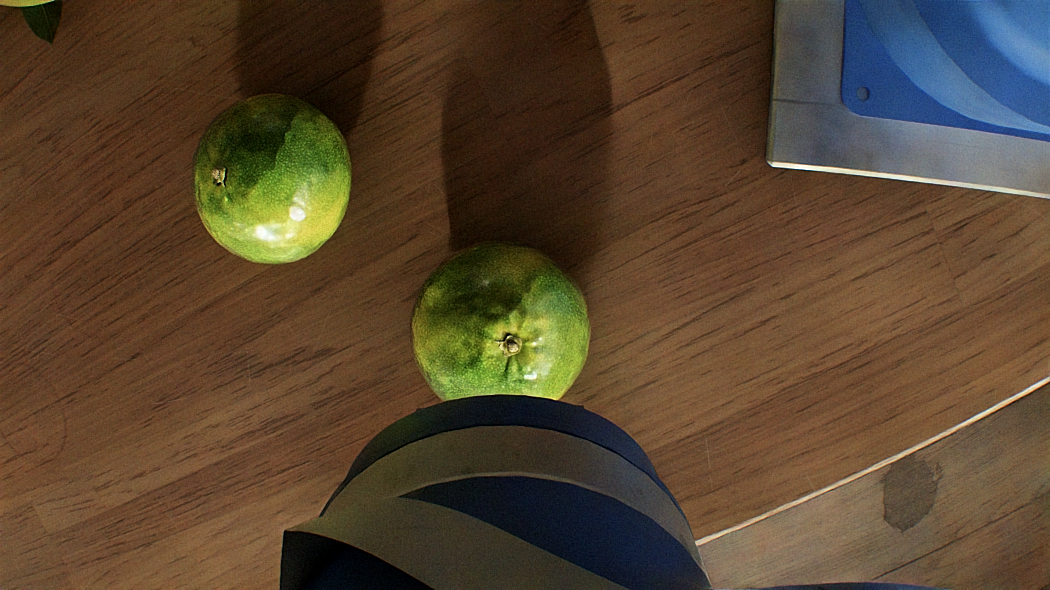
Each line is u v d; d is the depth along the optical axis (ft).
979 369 1.111
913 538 4.124
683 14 1.105
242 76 1.226
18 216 1.342
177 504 1.376
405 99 1.190
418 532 0.395
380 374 1.267
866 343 1.135
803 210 1.121
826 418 1.162
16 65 1.296
